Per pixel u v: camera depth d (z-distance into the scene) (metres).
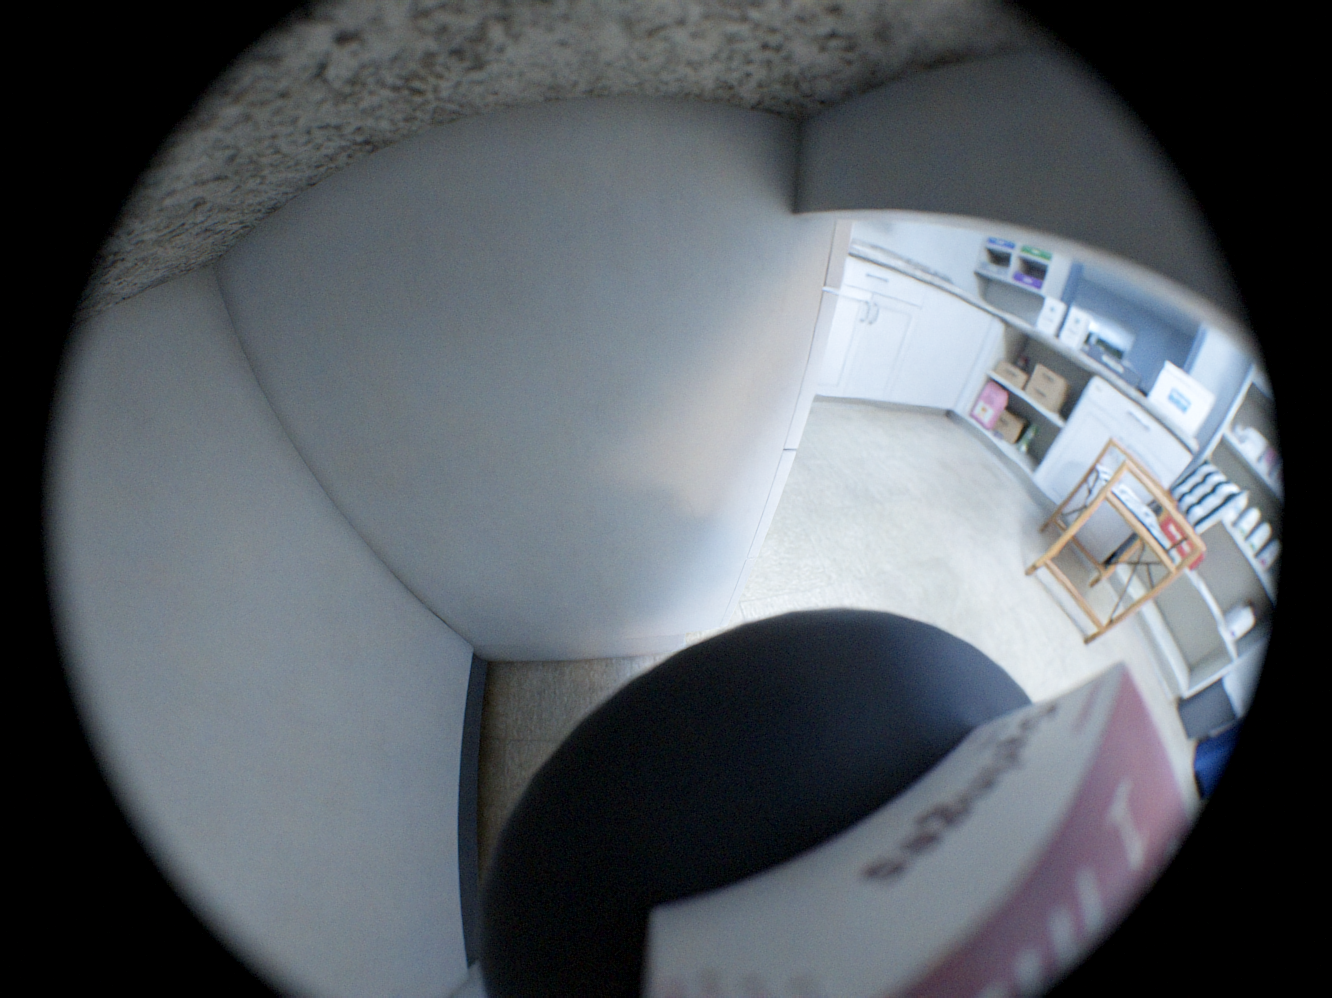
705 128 0.116
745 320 0.222
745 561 0.474
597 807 0.088
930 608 0.766
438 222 0.133
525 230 0.154
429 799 0.303
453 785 0.376
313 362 0.166
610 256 0.177
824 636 0.142
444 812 0.320
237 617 0.122
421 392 0.220
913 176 0.066
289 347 0.147
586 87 0.082
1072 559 0.831
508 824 0.086
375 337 0.175
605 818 0.084
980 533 0.984
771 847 0.072
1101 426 0.633
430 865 0.224
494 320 0.195
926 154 0.054
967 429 1.643
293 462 0.210
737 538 0.424
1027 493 1.203
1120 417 0.510
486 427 0.258
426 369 0.207
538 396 0.247
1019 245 0.834
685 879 0.065
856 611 0.157
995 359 1.285
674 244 0.176
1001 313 1.065
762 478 0.350
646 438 0.293
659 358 0.239
